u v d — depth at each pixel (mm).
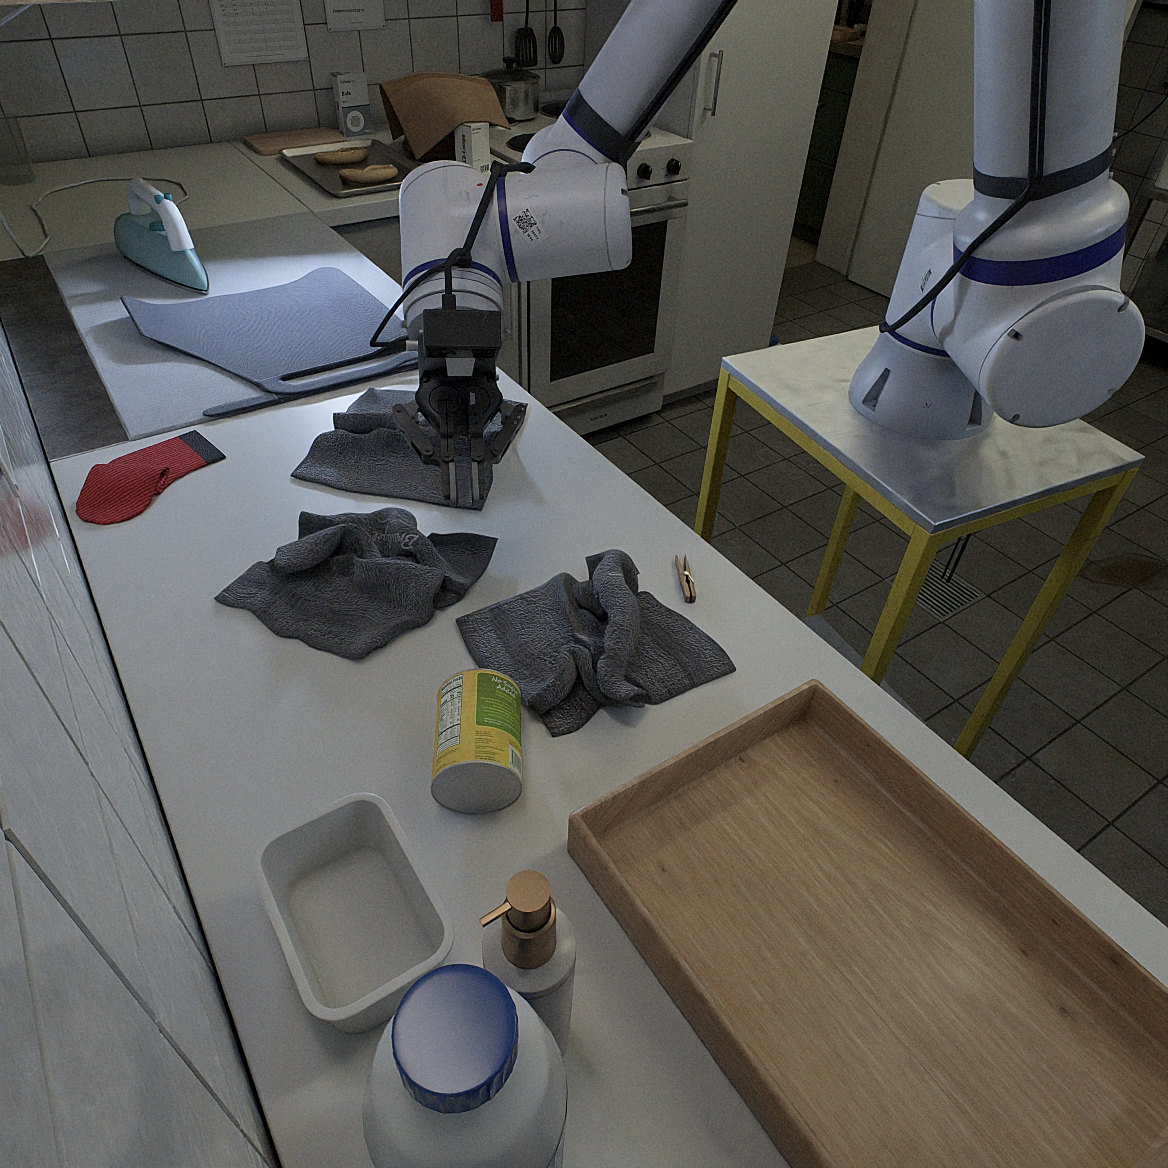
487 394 797
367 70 2312
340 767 741
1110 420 3064
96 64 1980
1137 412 3116
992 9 704
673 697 816
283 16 2126
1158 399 3198
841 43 3725
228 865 667
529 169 851
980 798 740
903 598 1063
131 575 922
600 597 856
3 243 1631
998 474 1065
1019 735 1939
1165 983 622
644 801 700
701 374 2968
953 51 3204
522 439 1159
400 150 2209
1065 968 620
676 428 2920
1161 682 2082
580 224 796
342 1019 523
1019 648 1354
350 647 842
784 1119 507
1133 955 637
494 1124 339
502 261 817
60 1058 212
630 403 2809
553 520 1023
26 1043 193
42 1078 194
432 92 2008
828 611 2236
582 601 877
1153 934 651
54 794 329
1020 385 874
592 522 1022
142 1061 293
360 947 618
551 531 1006
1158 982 571
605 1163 525
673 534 1010
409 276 799
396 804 715
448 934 565
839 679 841
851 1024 585
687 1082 561
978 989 606
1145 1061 573
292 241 1680
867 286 3904
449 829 699
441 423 774
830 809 717
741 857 679
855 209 3867
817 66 2468
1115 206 783
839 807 718
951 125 3312
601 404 2736
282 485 1058
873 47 3517
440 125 1999
